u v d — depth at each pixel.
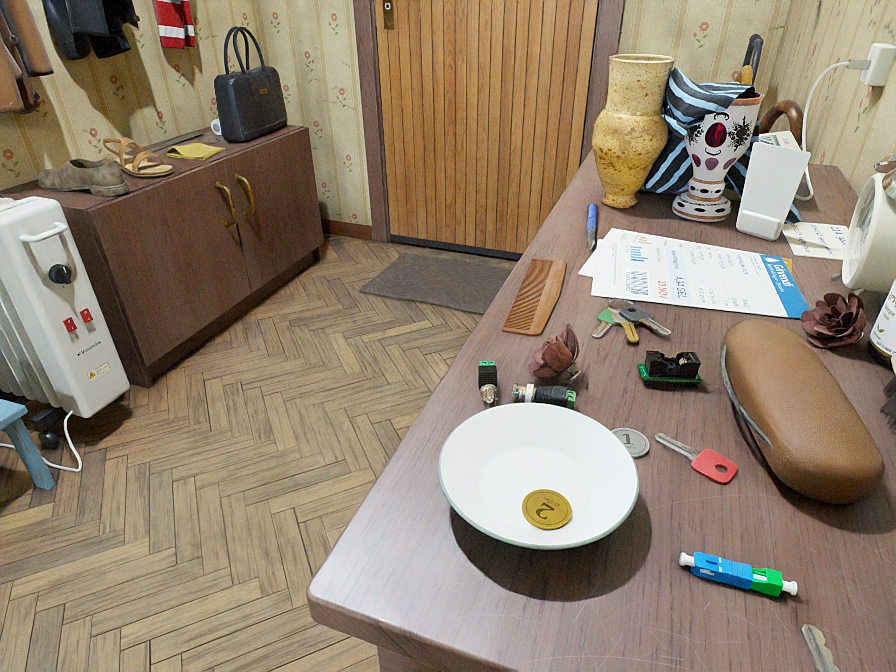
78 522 1.272
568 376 0.425
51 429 1.531
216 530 1.253
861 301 0.446
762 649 0.253
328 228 2.663
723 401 0.400
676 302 0.517
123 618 1.082
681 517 0.314
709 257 0.599
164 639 1.048
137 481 1.374
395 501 0.324
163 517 1.283
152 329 1.626
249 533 1.246
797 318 0.494
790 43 1.551
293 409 1.602
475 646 0.254
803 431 0.317
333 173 2.520
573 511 0.308
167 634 1.056
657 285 0.545
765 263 0.586
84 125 1.689
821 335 0.462
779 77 1.622
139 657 1.020
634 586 0.279
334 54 2.245
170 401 1.632
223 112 1.876
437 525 0.310
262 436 1.508
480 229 2.411
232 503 1.317
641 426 0.378
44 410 1.443
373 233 2.590
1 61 1.297
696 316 0.499
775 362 0.369
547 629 0.261
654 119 0.659
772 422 0.333
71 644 1.040
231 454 1.451
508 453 0.345
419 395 1.655
